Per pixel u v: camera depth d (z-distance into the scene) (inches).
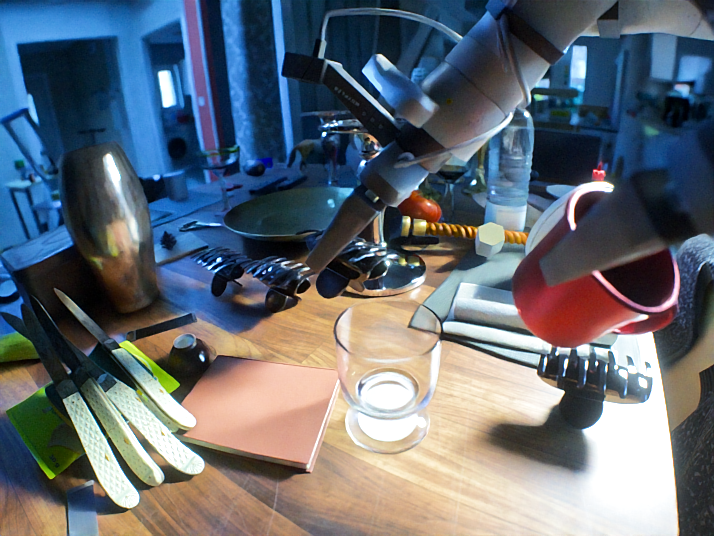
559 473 9.88
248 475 10.85
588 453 10.31
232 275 20.99
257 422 12.19
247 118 102.44
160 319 19.48
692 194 3.50
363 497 10.03
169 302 21.14
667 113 118.31
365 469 10.92
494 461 10.68
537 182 69.60
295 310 19.60
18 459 10.72
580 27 7.73
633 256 4.39
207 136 139.71
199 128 139.59
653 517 7.88
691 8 6.46
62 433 10.59
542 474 9.97
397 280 20.65
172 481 10.55
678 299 18.84
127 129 167.34
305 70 11.47
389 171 10.76
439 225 24.23
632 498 8.58
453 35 11.33
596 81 216.86
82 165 15.57
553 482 9.65
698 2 3.69
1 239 112.48
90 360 11.37
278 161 118.89
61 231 22.71
